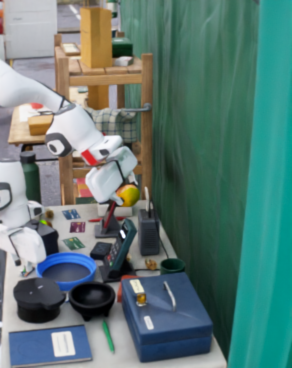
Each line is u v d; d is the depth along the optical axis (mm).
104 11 2026
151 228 1749
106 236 1896
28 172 1963
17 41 6417
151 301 1388
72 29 10001
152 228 1750
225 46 1624
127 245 1609
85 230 1950
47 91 1692
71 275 1661
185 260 2316
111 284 1629
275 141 513
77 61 2236
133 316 1333
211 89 1781
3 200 1410
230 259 1717
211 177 1827
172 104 2367
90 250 1818
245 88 1477
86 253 1799
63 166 2130
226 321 1759
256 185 589
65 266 1714
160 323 1302
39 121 2928
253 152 587
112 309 1510
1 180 1418
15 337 1360
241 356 680
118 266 1629
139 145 2373
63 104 1703
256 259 611
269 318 563
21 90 1631
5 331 1403
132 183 1701
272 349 568
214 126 1777
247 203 616
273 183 521
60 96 1708
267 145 550
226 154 1659
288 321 529
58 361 1288
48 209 2054
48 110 3333
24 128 3036
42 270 1675
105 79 2033
